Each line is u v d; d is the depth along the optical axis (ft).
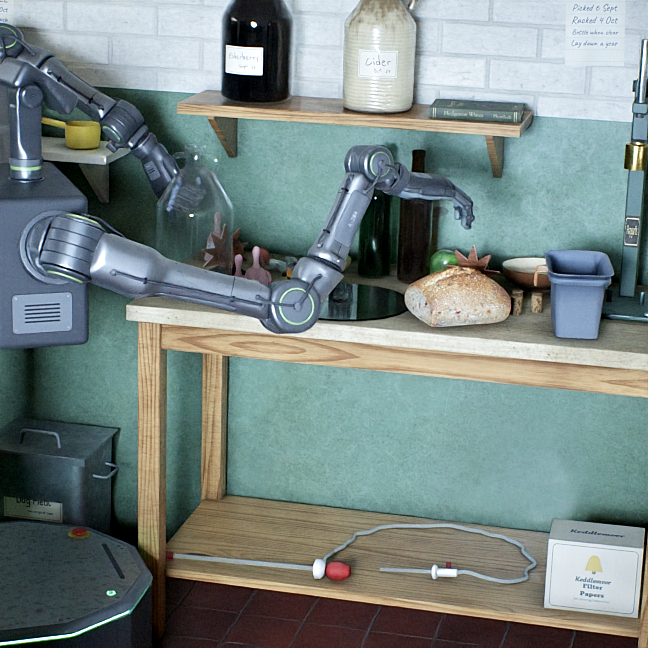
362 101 12.617
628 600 12.262
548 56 12.849
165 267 10.618
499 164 12.956
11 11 13.733
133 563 12.138
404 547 13.367
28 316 10.868
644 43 11.838
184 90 13.575
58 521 13.843
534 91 12.941
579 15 12.713
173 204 12.997
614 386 11.597
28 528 12.677
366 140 13.339
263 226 13.717
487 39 12.921
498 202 13.225
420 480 13.972
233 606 13.489
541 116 12.977
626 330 11.916
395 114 12.641
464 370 11.813
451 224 13.356
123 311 14.192
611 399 13.424
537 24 12.806
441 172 13.268
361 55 12.529
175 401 14.295
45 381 14.526
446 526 13.792
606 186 13.001
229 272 12.996
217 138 13.615
